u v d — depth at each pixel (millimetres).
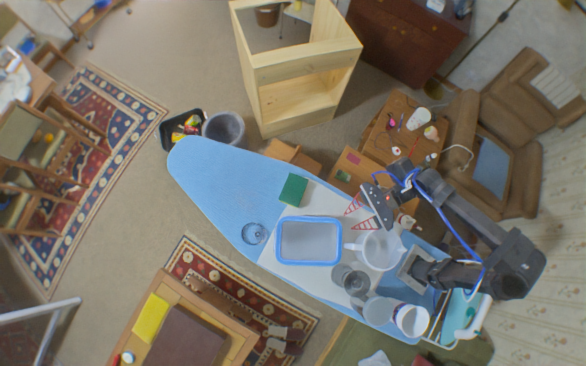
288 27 2122
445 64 1871
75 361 1166
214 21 2110
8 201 1003
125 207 1550
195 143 778
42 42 1432
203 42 2018
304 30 2120
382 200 568
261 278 1484
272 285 1476
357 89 1945
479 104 1238
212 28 2078
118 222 1515
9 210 1010
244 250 692
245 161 770
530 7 998
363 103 1907
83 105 1765
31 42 1371
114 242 1471
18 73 982
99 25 2089
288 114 1592
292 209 734
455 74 1891
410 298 672
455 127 1277
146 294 942
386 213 562
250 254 689
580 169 882
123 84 1842
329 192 756
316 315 1431
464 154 1113
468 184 1270
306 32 2113
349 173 1131
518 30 1185
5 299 1196
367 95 1934
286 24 2134
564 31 938
